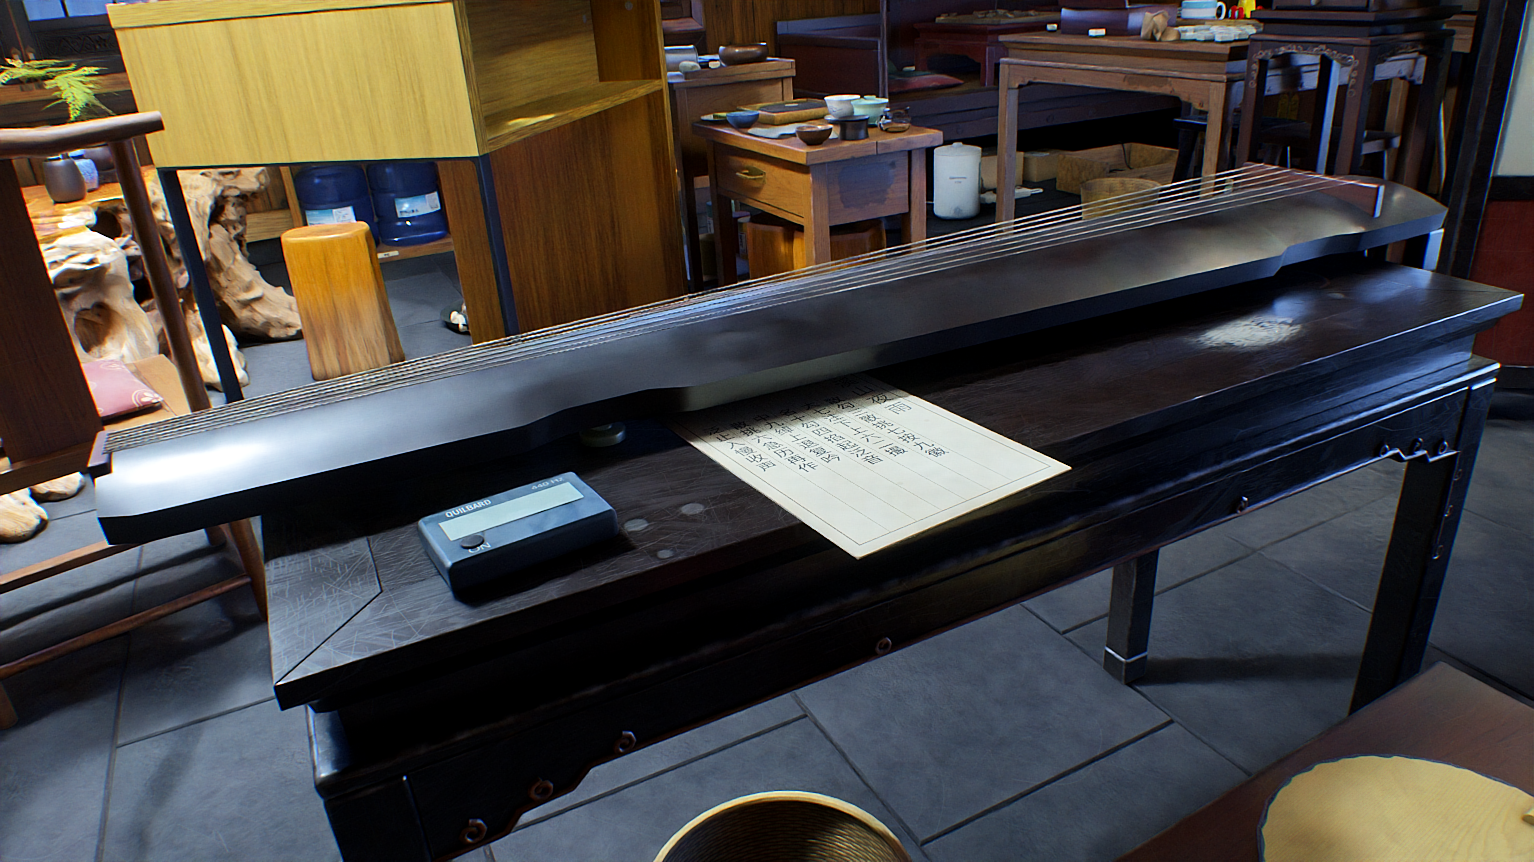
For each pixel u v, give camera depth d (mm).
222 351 1978
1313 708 1388
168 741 1468
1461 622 1538
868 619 655
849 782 1321
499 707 558
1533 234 1949
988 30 4277
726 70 2748
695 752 1390
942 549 681
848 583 650
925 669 1523
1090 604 1646
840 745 1385
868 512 598
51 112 3615
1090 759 1331
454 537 557
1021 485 616
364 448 624
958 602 689
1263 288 940
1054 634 1581
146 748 1456
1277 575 1687
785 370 726
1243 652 1510
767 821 1130
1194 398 722
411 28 1588
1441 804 664
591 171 2614
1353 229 962
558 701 564
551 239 2724
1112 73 2677
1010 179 3188
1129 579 1394
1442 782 681
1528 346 2038
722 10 4657
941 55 5185
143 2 1672
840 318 767
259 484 596
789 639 630
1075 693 1451
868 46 4083
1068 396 738
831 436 697
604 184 2622
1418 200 1026
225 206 3074
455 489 661
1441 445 918
